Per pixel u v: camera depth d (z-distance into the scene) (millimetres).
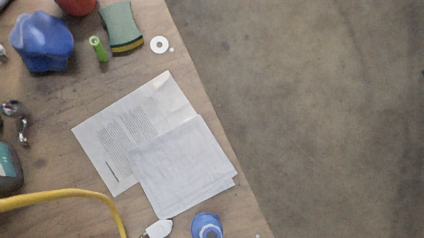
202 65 1489
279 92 1475
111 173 571
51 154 575
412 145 1447
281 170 1430
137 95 589
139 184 569
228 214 563
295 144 1445
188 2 1527
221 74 1484
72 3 552
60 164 573
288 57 1496
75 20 607
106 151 575
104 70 595
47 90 590
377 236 1397
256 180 1424
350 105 1469
